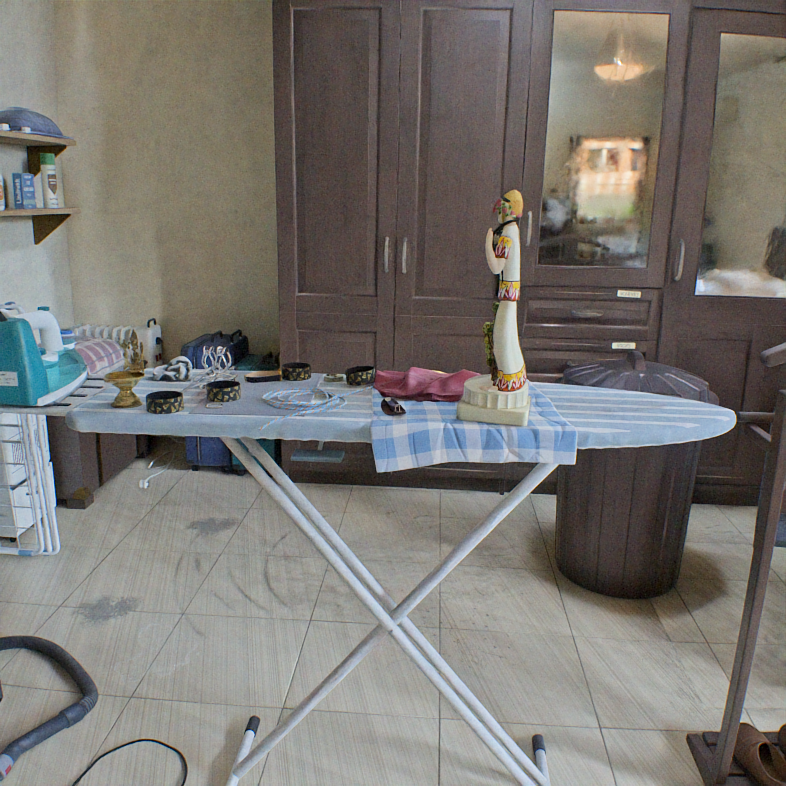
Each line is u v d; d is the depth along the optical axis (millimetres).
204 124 3560
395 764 1698
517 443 1190
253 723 1783
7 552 2617
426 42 2810
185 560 2632
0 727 1765
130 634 2185
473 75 2823
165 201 3665
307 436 1227
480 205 2939
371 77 2854
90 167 3651
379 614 1459
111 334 3644
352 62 2844
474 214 2950
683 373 2393
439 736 1794
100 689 1935
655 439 1235
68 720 1763
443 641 2175
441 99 2853
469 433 1193
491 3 2755
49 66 3482
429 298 3047
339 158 2935
